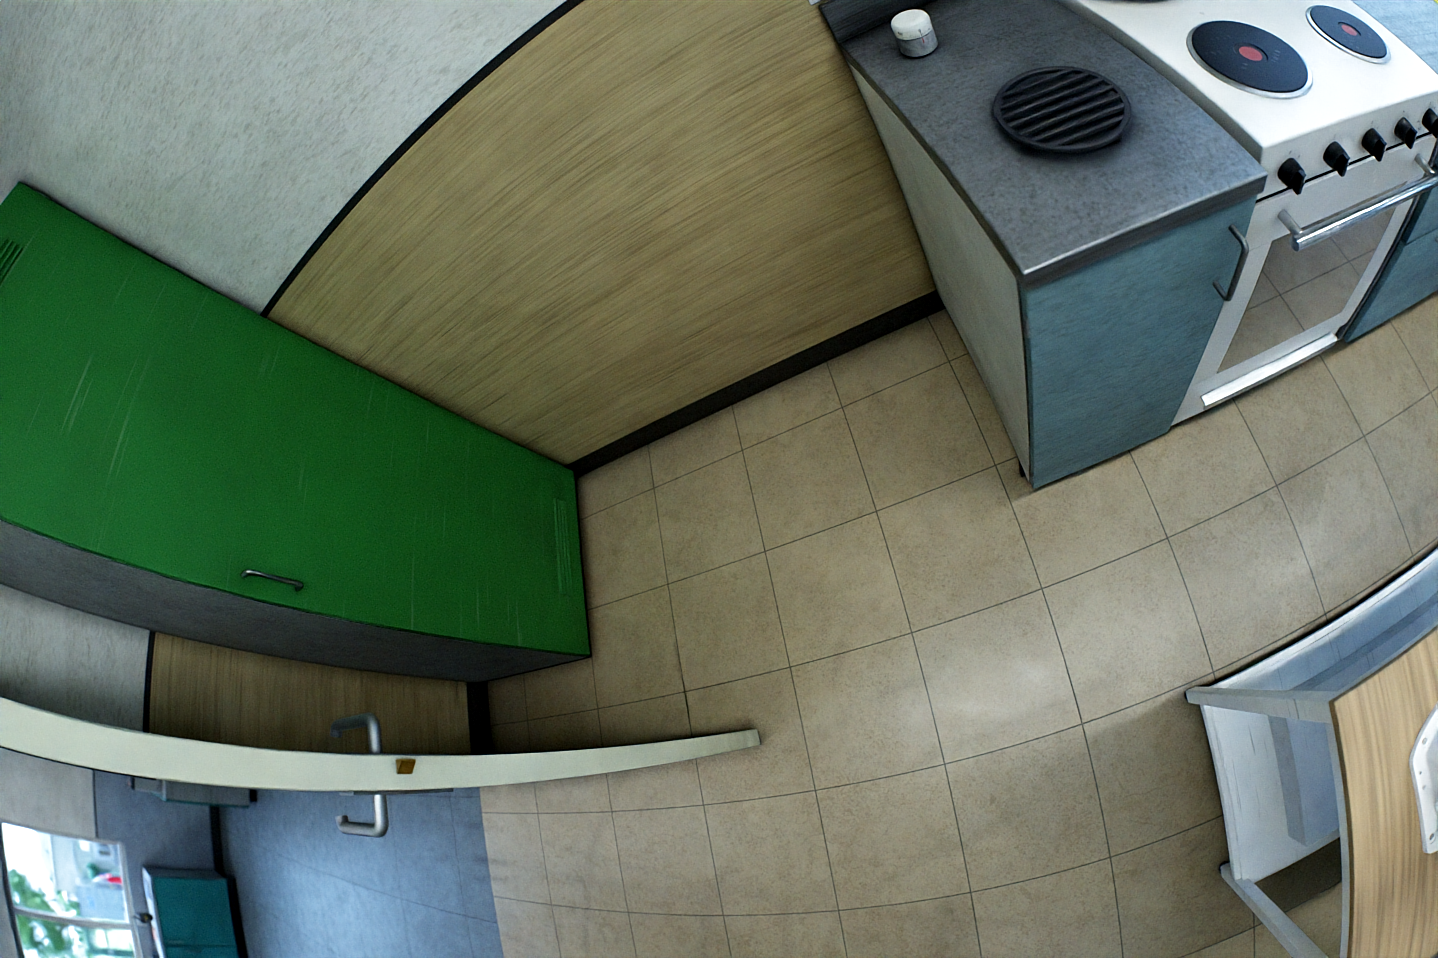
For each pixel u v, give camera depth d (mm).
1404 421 695
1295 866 583
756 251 1249
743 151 1005
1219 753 734
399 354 1324
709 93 883
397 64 708
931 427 1437
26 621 686
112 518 660
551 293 1258
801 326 1512
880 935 1046
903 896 1063
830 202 1145
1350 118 299
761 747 1384
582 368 1521
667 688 1586
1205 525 987
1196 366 765
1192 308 610
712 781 1416
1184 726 880
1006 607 1194
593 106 870
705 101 897
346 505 1150
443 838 1843
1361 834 240
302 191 858
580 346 1440
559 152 941
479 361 1414
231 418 946
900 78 699
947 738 1161
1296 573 823
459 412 1589
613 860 1470
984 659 1181
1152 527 1060
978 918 954
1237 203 430
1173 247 498
